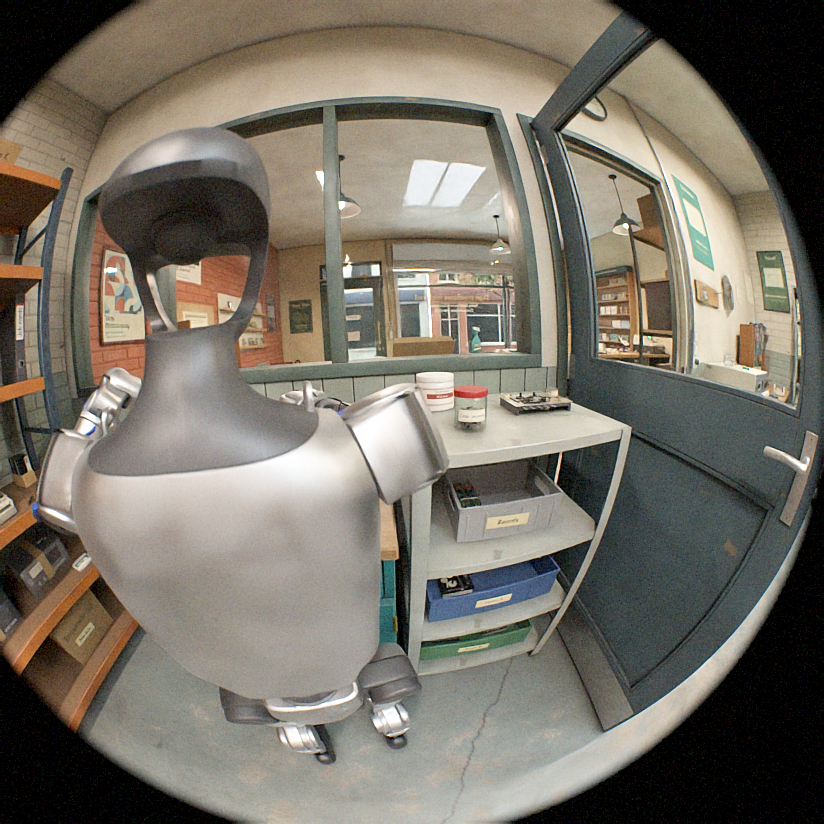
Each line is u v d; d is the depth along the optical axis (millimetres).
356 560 143
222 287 2738
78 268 800
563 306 844
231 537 114
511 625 757
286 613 128
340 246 860
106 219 87
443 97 691
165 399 119
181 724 276
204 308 2365
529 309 859
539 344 875
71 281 792
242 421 130
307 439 142
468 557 544
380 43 604
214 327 140
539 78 616
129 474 101
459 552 566
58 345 815
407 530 671
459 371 899
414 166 2240
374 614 165
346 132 1653
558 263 814
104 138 622
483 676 610
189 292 2125
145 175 76
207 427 121
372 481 159
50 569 375
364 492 149
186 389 125
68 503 96
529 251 814
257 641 126
